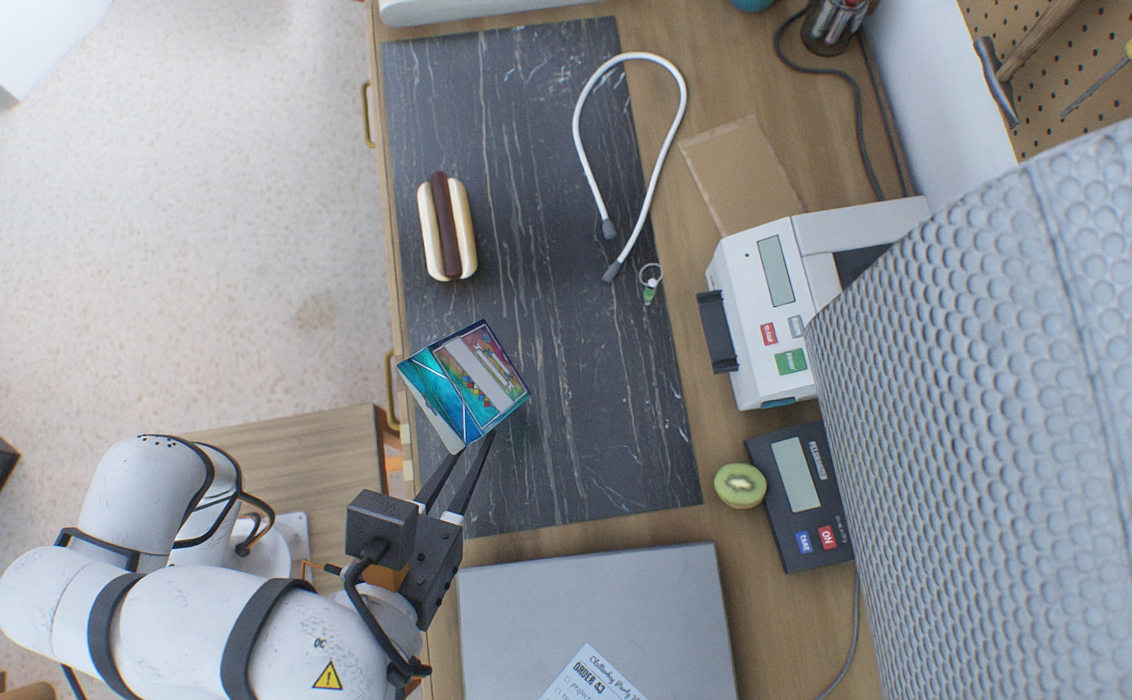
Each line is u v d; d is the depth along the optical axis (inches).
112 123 77.80
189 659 16.10
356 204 75.58
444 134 39.13
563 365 36.06
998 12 28.04
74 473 68.37
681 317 36.82
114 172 76.29
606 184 38.53
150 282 73.24
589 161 38.85
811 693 32.53
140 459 22.46
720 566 33.85
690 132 39.40
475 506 34.33
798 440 33.68
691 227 38.04
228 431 41.22
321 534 39.89
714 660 31.60
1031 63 26.70
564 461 34.89
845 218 31.97
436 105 39.55
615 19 41.10
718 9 41.36
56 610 17.79
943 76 35.45
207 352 71.52
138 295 72.89
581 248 37.62
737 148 39.18
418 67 40.12
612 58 40.15
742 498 33.03
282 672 16.15
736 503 32.94
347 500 40.35
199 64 79.63
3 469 66.90
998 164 32.26
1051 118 26.21
